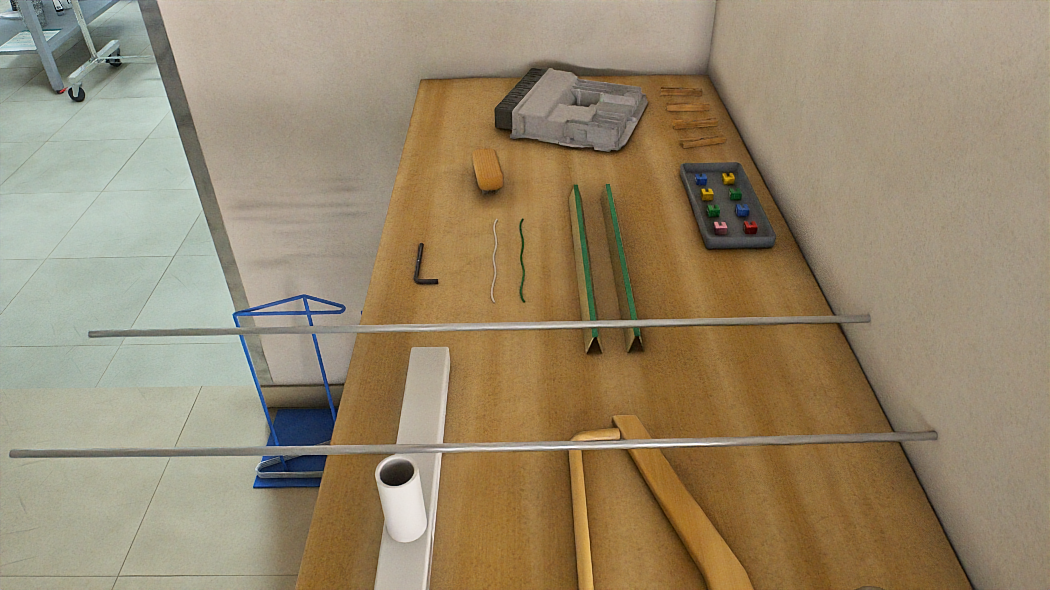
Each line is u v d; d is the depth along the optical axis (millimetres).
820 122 897
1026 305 529
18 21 3881
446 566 616
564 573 610
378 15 1367
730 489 673
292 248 1681
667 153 1176
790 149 1001
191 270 2470
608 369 797
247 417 1954
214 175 1564
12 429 1925
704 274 927
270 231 1652
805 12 934
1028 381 528
